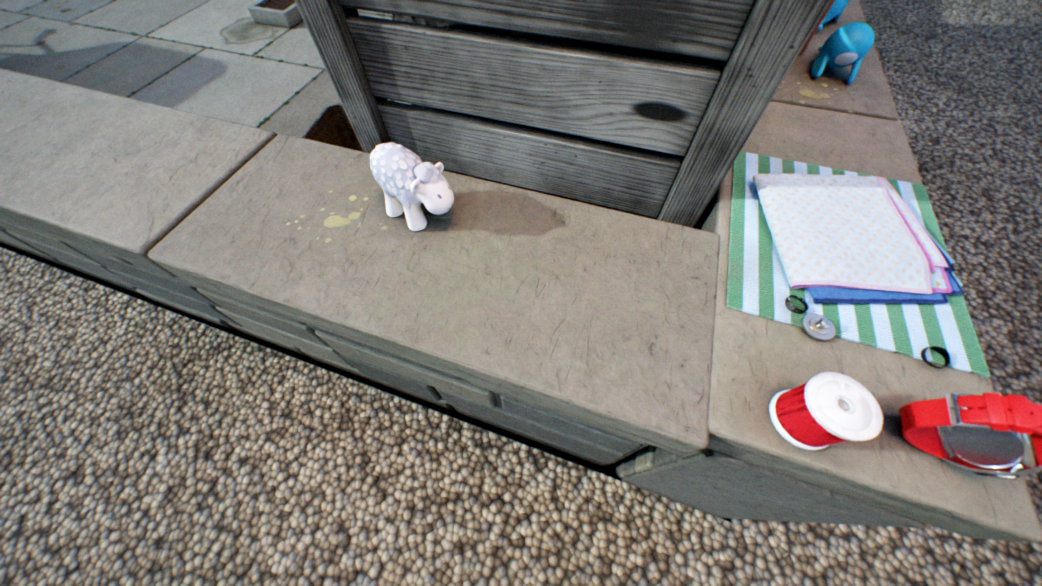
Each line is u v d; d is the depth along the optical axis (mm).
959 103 1312
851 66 616
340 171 500
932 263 374
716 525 654
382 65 476
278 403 789
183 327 894
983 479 288
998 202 1053
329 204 467
